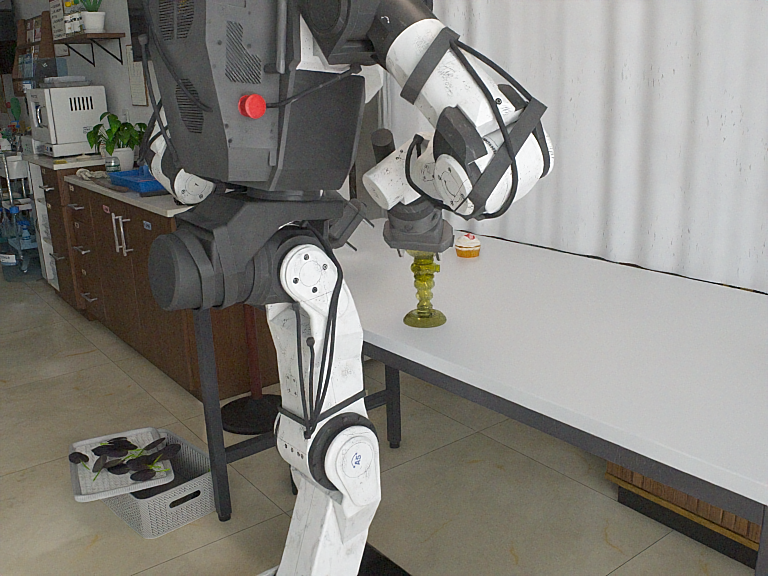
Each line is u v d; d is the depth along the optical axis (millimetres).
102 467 2204
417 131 2256
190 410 2959
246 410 2862
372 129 3084
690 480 936
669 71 1599
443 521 2186
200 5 979
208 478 2225
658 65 1614
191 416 2907
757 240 1533
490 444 2620
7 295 4613
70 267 3953
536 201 1969
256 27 1016
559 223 1919
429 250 1302
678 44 1573
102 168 3932
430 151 1058
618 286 1614
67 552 2085
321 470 1296
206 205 1171
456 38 903
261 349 3102
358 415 1323
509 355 1257
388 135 1143
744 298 1506
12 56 5750
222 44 991
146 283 3113
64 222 3874
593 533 2101
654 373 1164
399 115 2317
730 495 896
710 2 1493
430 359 1275
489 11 1953
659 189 1676
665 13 1576
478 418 2816
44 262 4541
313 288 1180
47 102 3953
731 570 1917
